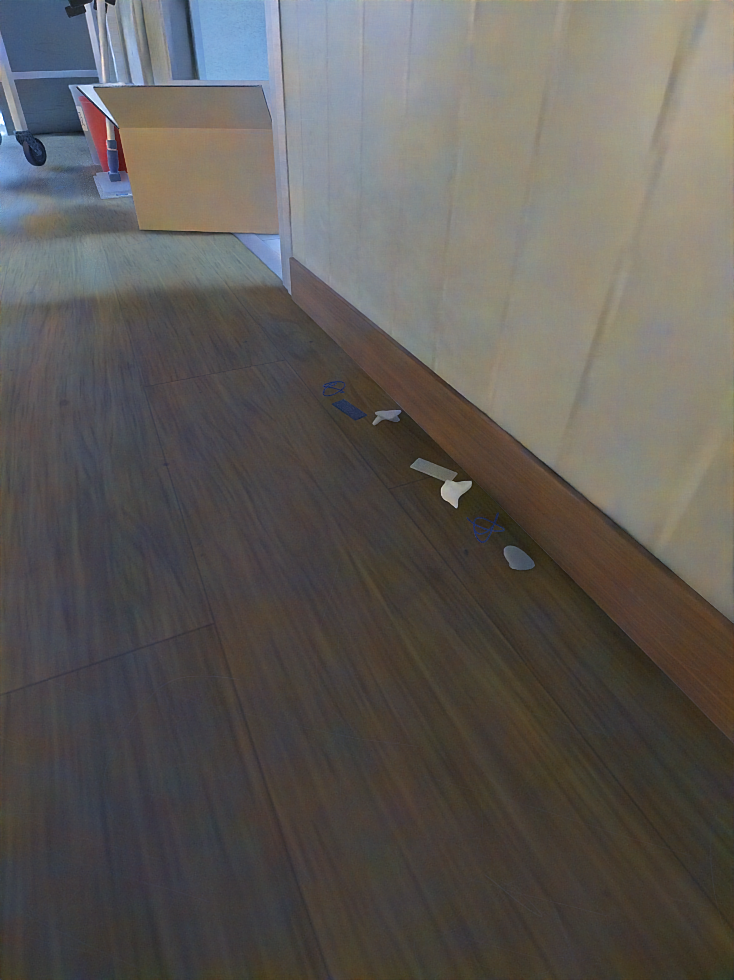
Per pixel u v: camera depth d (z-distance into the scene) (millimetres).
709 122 251
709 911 255
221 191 1178
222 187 1173
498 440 470
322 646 375
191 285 952
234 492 504
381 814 291
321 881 265
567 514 412
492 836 283
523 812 292
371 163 558
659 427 325
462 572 431
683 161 268
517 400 444
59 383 664
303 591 413
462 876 268
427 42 424
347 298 709
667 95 266
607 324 342
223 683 351
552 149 342
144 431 582
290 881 265
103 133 1786
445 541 459
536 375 415
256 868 269
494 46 361
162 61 1445
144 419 601
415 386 584
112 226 1284
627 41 276
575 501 400
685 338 294
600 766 312
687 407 304
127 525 466
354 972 237
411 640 380
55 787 297
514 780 306
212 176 1160
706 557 318
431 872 269
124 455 547
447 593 414
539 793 300
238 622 389
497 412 474
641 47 270
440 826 287
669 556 343
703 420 297
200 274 1000
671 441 320
